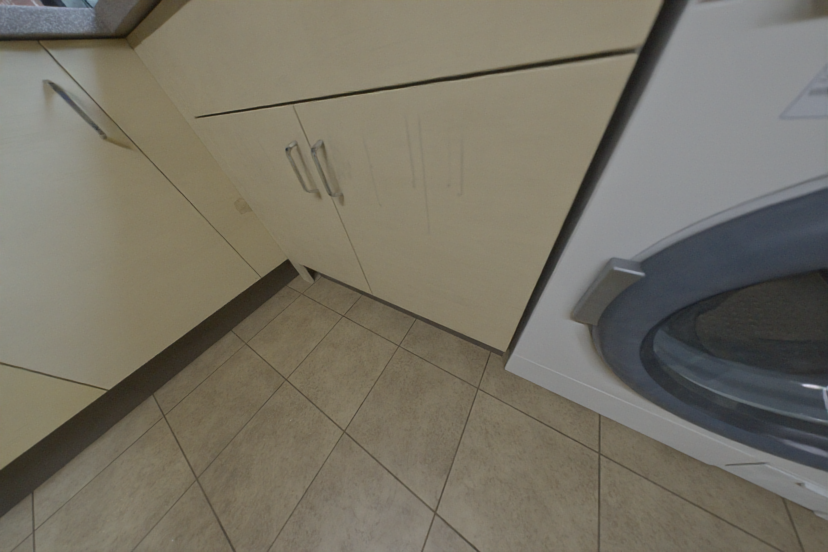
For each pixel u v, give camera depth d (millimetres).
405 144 312
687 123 180
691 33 154
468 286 454
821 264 166
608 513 440
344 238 595
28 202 462
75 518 557
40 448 603
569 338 419
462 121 255
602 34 166
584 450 511
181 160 633
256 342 874
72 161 491
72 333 559
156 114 571
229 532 499
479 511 467
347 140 362
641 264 258
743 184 186
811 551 379
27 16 403
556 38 178
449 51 219
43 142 458
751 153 174
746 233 185
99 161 520
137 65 526
